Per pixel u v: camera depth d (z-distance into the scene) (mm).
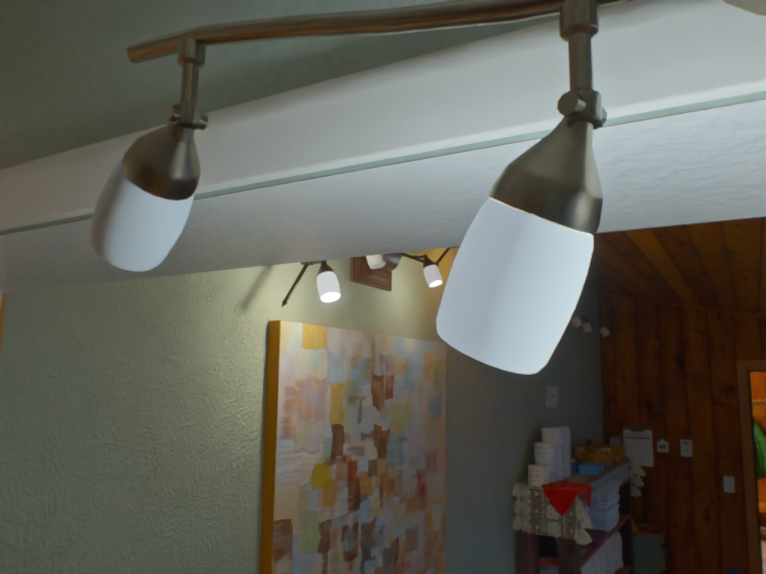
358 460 1942
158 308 1372
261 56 480
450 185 450
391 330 2257
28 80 639
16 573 1070
